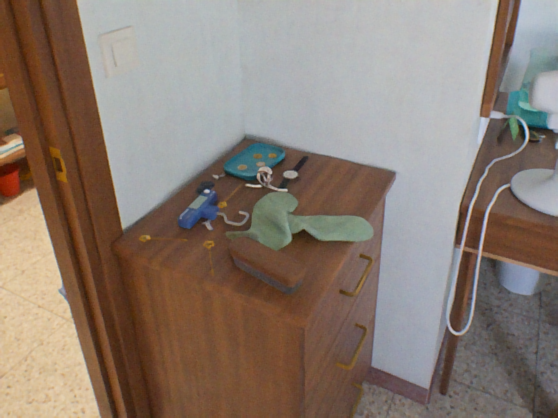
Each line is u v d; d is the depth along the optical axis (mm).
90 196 932
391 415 1507
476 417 1496
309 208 1108
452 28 1053
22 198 2644
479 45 1041
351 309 1167
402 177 1256
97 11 882
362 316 1292
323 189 1179
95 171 931
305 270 925
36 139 866
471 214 1229
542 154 1459
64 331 1823
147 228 1051
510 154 1449
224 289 887
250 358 951
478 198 1255
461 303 1384
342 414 1298
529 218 1175
